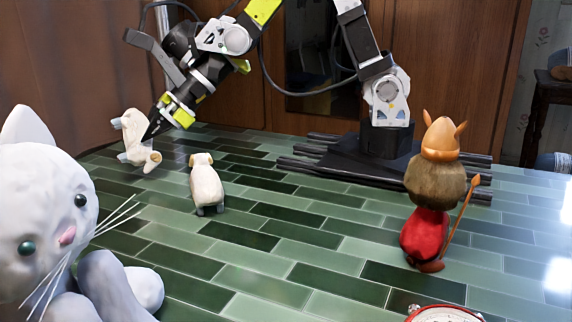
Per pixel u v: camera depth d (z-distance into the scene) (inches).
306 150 32.19
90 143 34.62
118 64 35.38
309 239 21.82
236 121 85.32
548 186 27.14
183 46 27.41
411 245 18.62
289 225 23.13
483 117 64.14
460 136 66.71
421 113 68.11
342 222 23.35
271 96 79.70
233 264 19.93
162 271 19.50
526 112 84.86
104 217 24.20
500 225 22.83
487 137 64.95
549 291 17.88
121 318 13.80
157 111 26.58
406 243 18.85
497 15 58.41
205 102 87.07
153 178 29.09
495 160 65.68
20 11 27.00
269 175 29.31
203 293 18.06
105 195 26.78
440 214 18.16
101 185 28.16
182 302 17.56
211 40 29.07
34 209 10.18
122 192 27.15
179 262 20.13
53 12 29.96
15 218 9.83
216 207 25.13
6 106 27.74
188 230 22.78
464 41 61.45
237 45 26.41
